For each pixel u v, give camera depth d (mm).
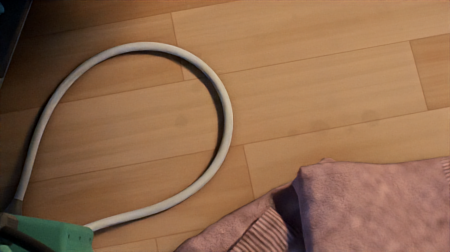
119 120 533
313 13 547
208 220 516
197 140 529
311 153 525
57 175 526
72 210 520
